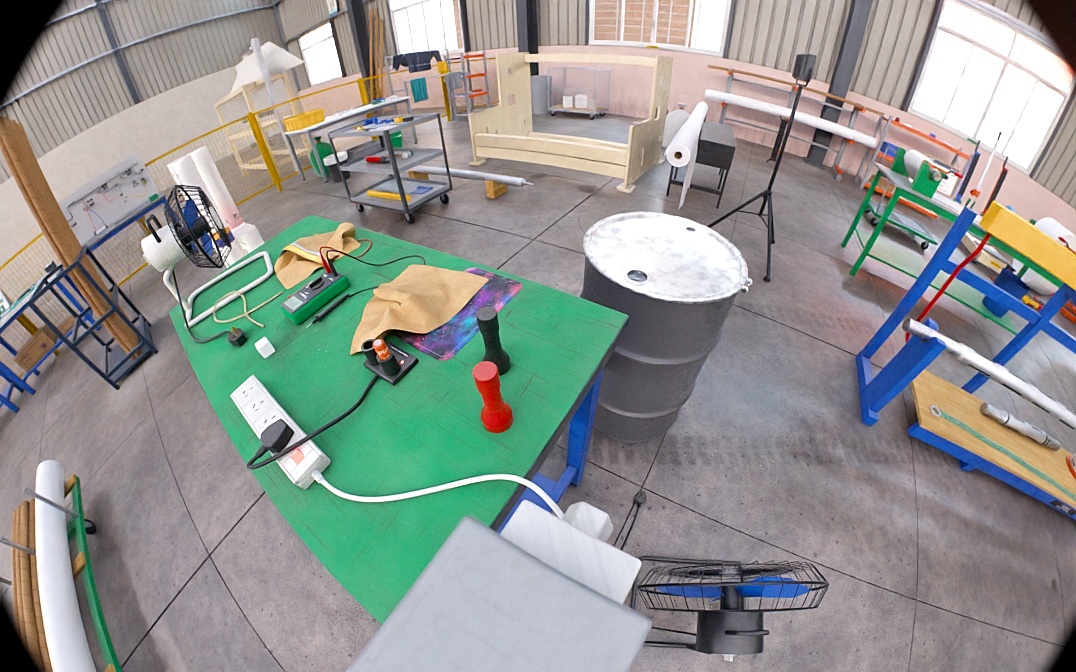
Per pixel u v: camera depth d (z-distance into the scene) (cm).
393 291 59.5
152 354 169.7
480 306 62.8
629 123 532.8
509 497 39.2
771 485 111.8
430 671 10.0
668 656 77.0
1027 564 58.5
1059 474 67.2
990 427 96.0
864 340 162.0
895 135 342.7
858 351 156.2
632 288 76.2
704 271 84.0
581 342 56.2
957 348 85.7
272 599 83.9
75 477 85.0
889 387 112.7
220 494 108.3
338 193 339.0
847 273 211.1
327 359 55.0
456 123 570.6
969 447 92.1
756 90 435.6
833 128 350.5
